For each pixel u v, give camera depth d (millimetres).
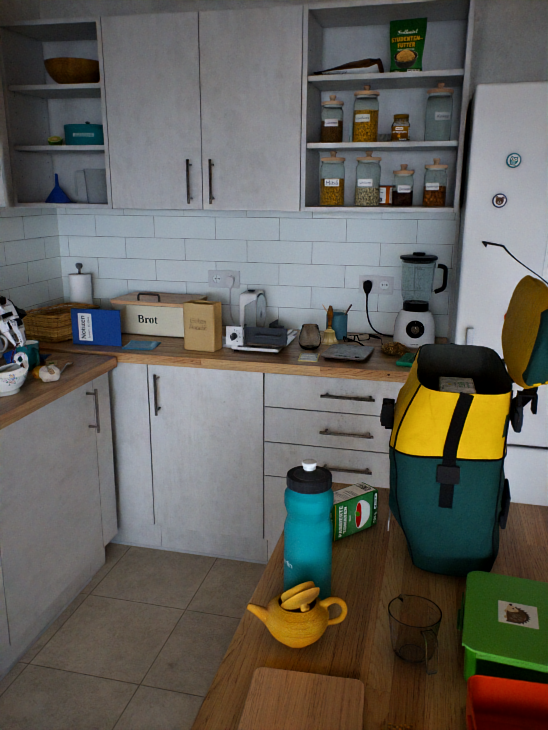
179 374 2623
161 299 2934
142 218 3110
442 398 987
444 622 988
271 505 2670
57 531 2310
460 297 2219
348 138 2670
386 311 2940
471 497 1014
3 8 2750
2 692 2115
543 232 2106
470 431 994
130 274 3197
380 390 2438
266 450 2614
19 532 2094
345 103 2736
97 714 2026
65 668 2216
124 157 2713
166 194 2709
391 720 808
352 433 2507
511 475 2328
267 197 2611
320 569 997
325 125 2562
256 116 2544
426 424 1002
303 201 2581
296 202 2588
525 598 943
